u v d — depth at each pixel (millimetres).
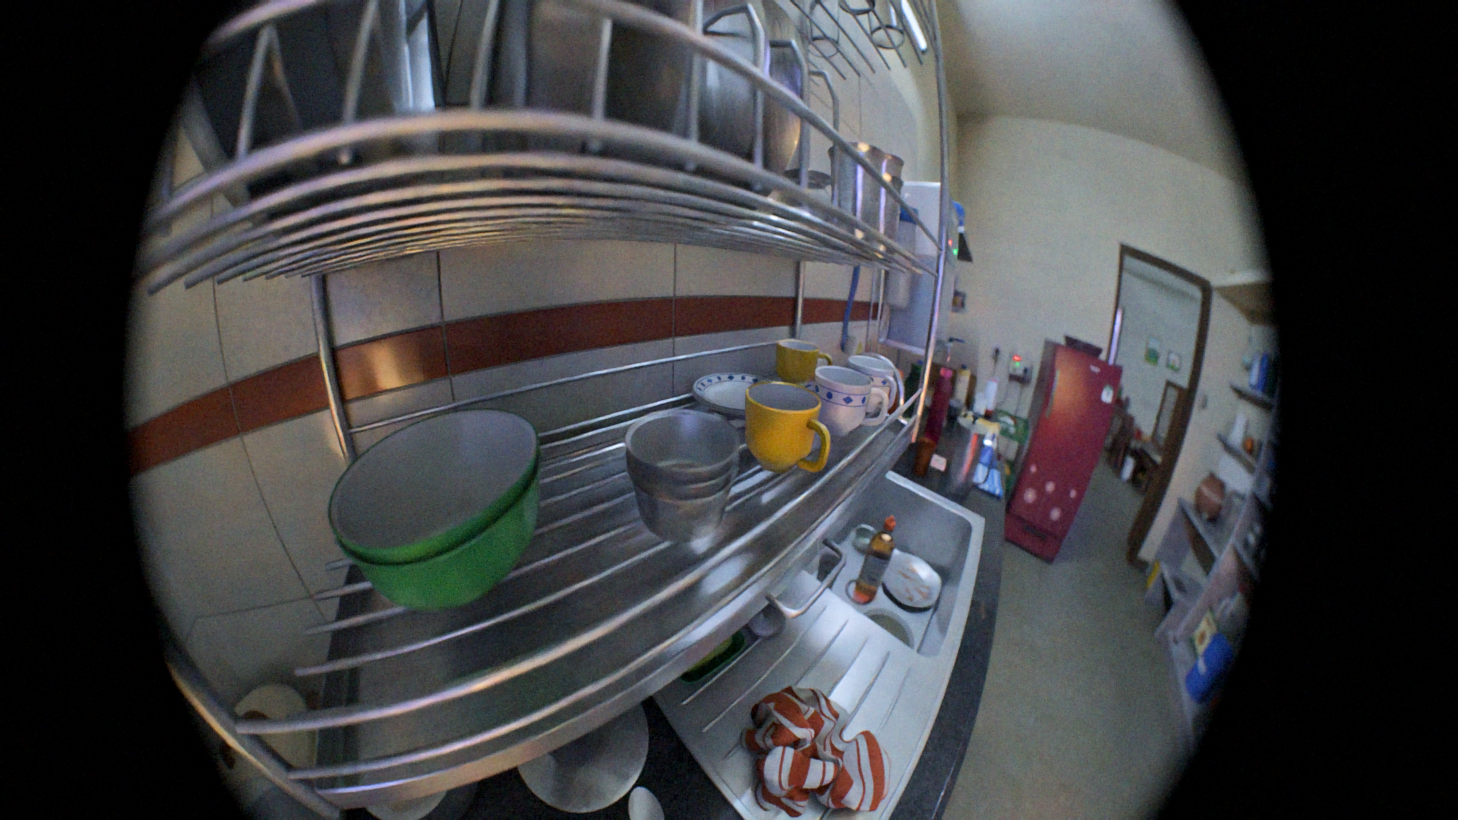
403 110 130
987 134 1507
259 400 105
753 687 371
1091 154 807
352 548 76
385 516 140
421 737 82
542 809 191
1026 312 1620
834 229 200
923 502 773
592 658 162
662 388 451
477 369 284
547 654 96
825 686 362
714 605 167
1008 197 1533
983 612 405
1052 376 1187
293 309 127
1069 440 1105
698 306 456
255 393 100
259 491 106
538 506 177
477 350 279
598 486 268
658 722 324
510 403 316
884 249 343
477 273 260
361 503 121
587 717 117
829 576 211
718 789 245
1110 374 828
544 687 138
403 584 92
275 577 113
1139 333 1642
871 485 314
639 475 192
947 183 327
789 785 214
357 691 79
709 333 485
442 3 130
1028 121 1171
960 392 1340
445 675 121
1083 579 960
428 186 79
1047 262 1387
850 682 360
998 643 921
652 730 313
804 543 264
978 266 1899
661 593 131
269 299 102
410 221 110
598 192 126
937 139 1235
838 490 334
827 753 245
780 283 564
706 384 458
